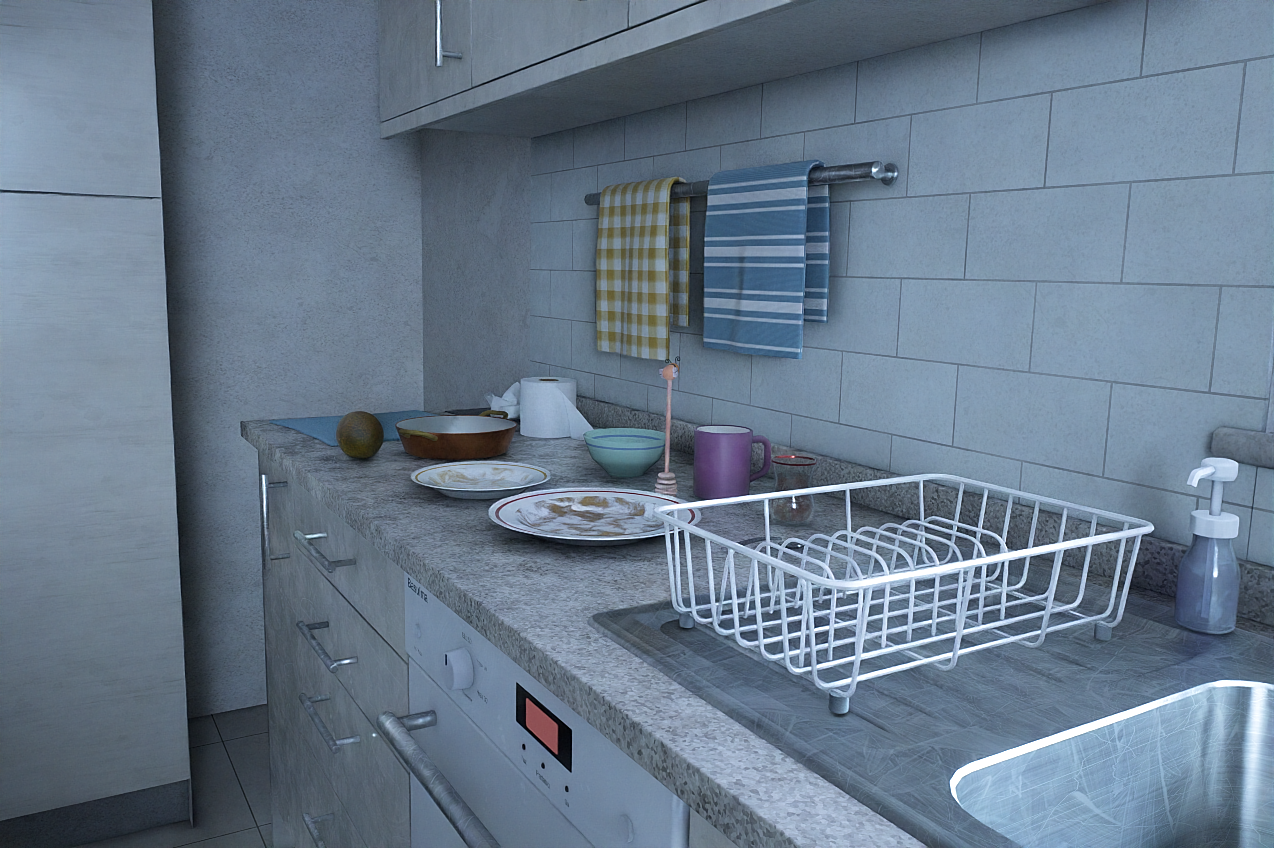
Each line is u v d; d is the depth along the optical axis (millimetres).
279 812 1988
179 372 2538
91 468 1938
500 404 2027
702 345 1652
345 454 1616
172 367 2528
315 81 2607
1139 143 988
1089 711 706
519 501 1230
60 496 1918
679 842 696
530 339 2219
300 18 2567
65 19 1815
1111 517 880
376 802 1369
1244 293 912
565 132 2020
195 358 2553
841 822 561
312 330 2692
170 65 2431
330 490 1362
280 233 2615
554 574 1005
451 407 2688
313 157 2631
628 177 1821
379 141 2713
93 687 1995
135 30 1873
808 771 617
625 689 733
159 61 2418
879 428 1317
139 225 1922
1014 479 1139
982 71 1143
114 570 1984
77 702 1984
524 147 2206
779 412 1492
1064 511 920
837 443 1387
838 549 1118
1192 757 753
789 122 1433
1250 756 767
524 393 1823
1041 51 1076
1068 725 683
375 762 1361
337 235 2691
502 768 966
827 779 607
